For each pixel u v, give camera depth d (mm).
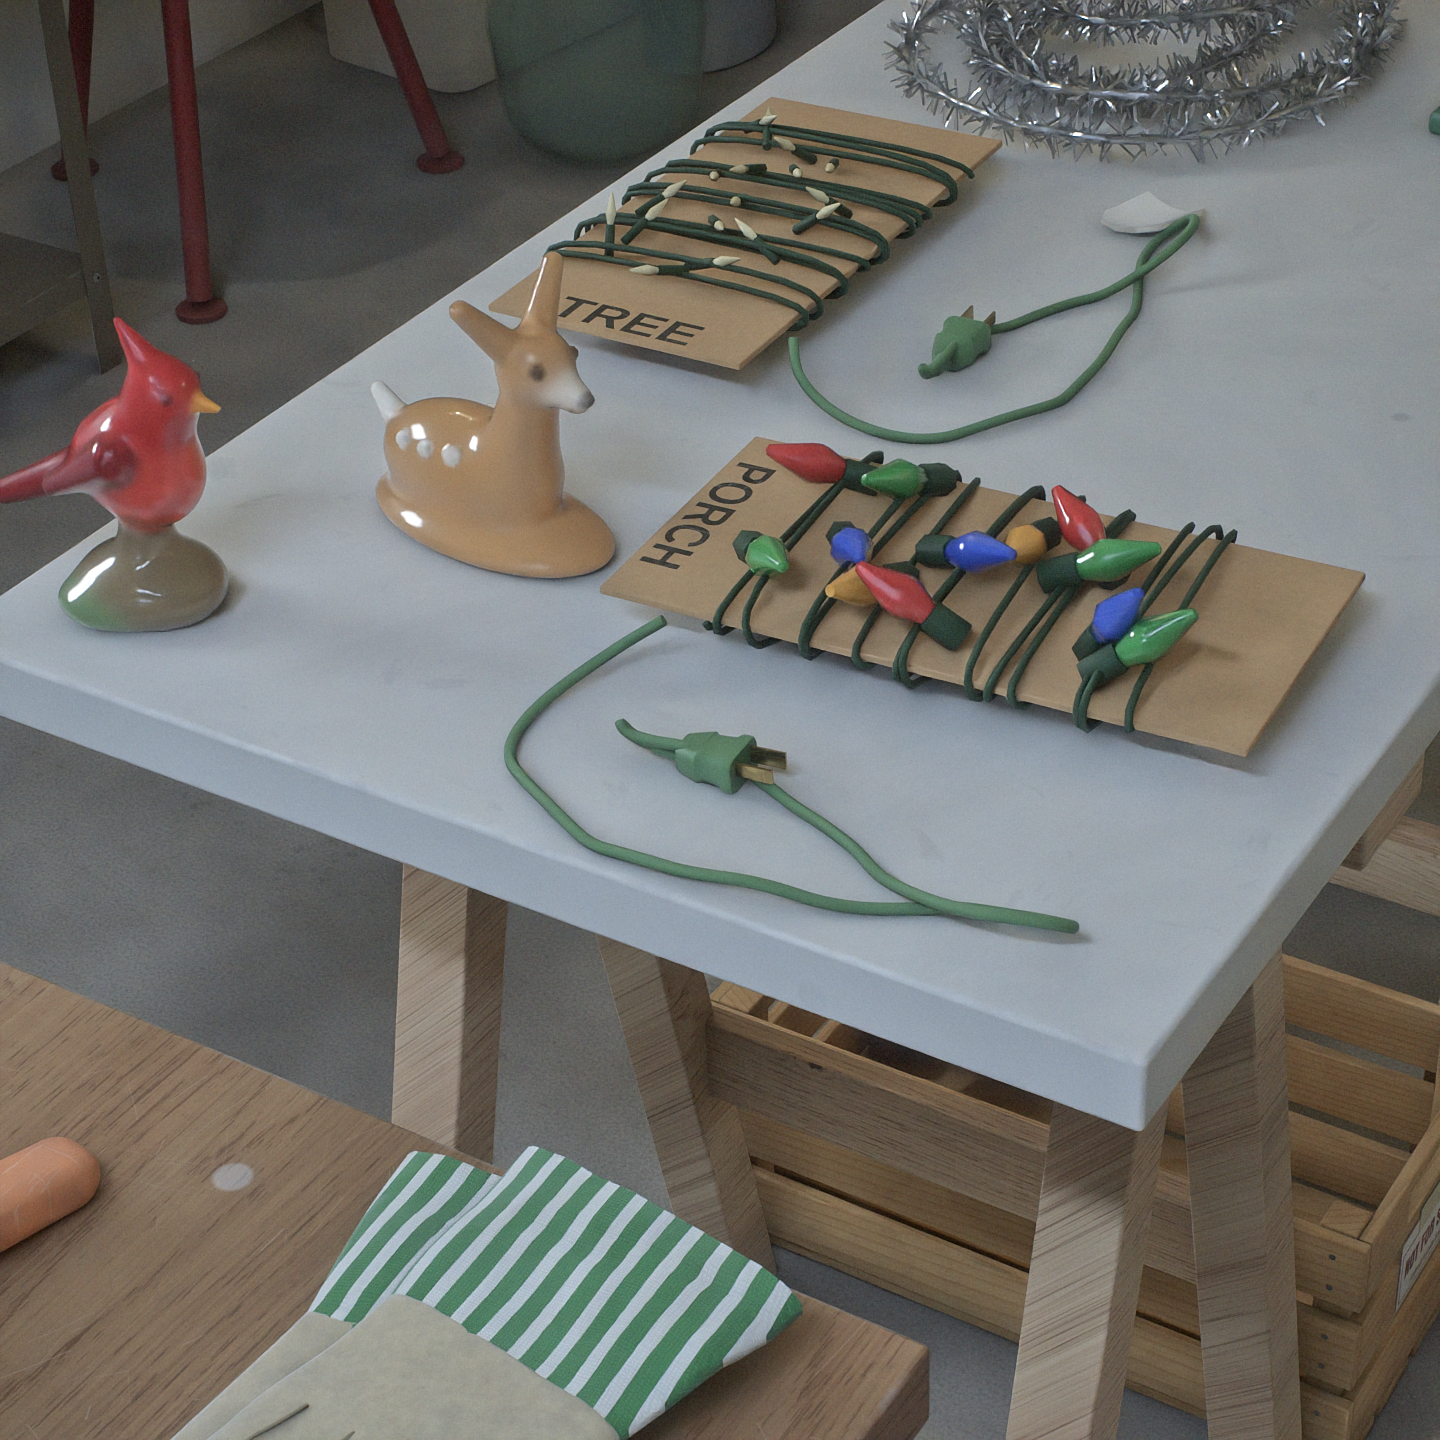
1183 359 1566
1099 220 1705
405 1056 1654
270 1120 1110
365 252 3420
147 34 3792
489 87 3797
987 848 1229
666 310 1576
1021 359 1573
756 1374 998
